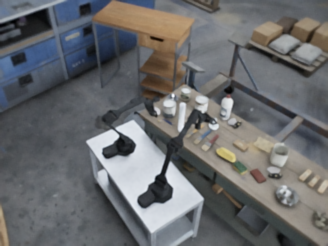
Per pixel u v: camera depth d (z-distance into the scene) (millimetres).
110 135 2953
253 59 4996
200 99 2854
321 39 4914
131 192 2543
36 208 3118
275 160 2492
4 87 3798
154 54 4156
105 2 4206
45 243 2885
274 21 5846
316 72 4811
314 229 2172
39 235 2931
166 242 2771
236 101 4303
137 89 4406
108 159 2761
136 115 3391
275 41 4924
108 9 3861
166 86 4066
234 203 2953
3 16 2803
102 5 4196
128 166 2717
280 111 3914
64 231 2967
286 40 4917
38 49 3860
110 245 2891
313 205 2299
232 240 2964
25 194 3220
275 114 4152
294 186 2405
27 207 3122
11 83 3836
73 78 4520
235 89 4477
